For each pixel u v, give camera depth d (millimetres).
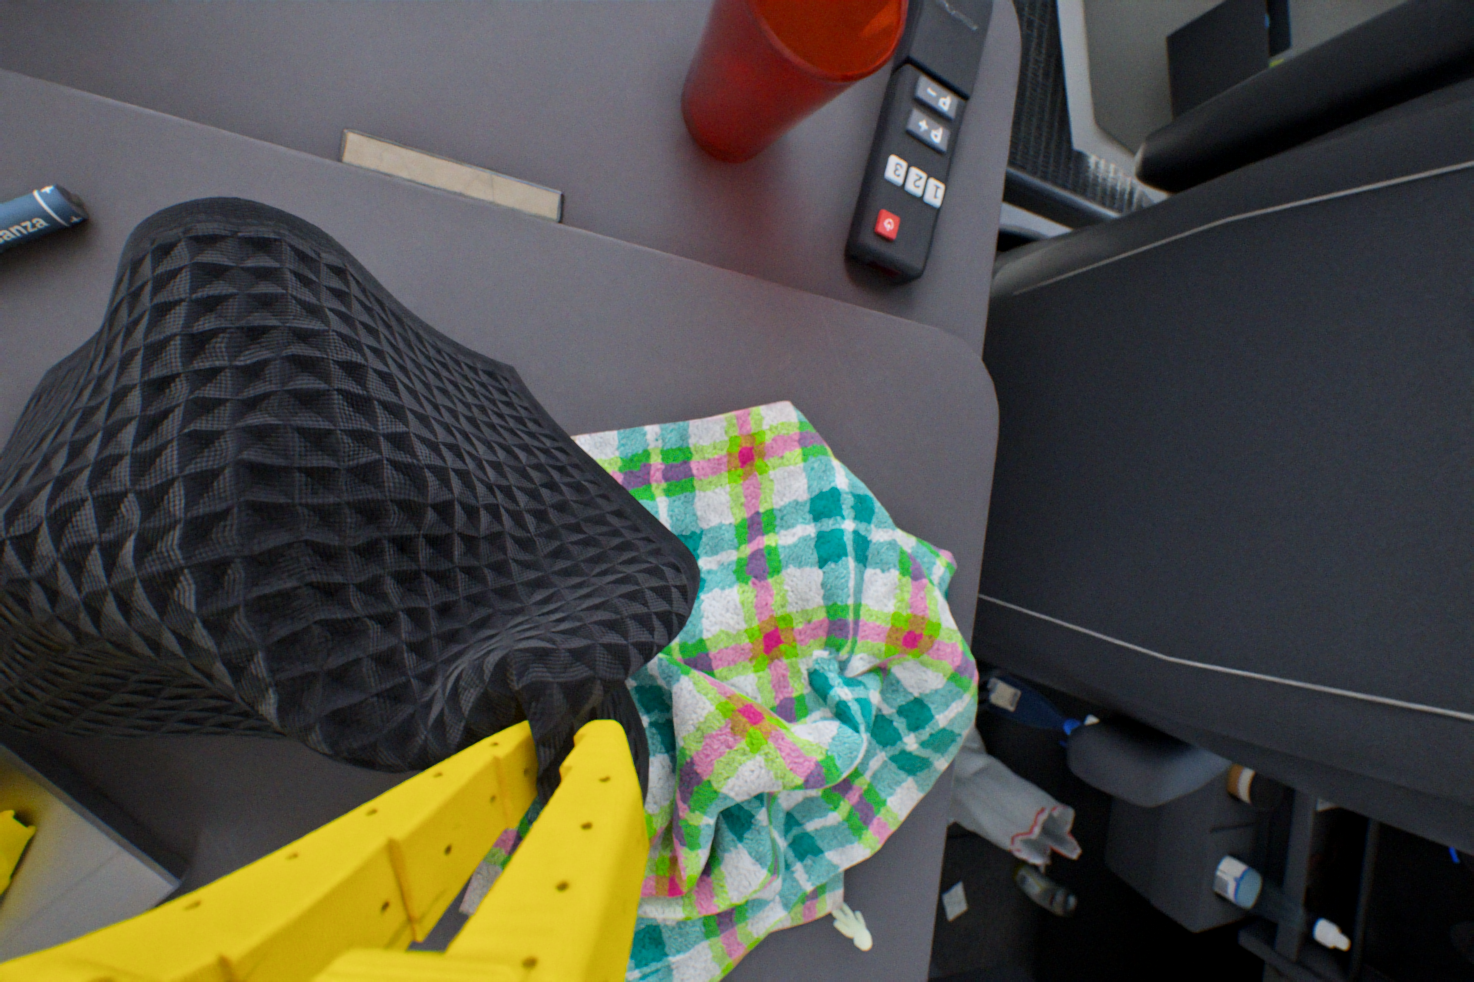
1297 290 363
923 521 311
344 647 111
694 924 245
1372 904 876
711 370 262
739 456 265
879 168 294
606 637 117
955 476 318
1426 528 300
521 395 204
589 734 102
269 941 65
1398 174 327
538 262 233
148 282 119
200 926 66
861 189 303
